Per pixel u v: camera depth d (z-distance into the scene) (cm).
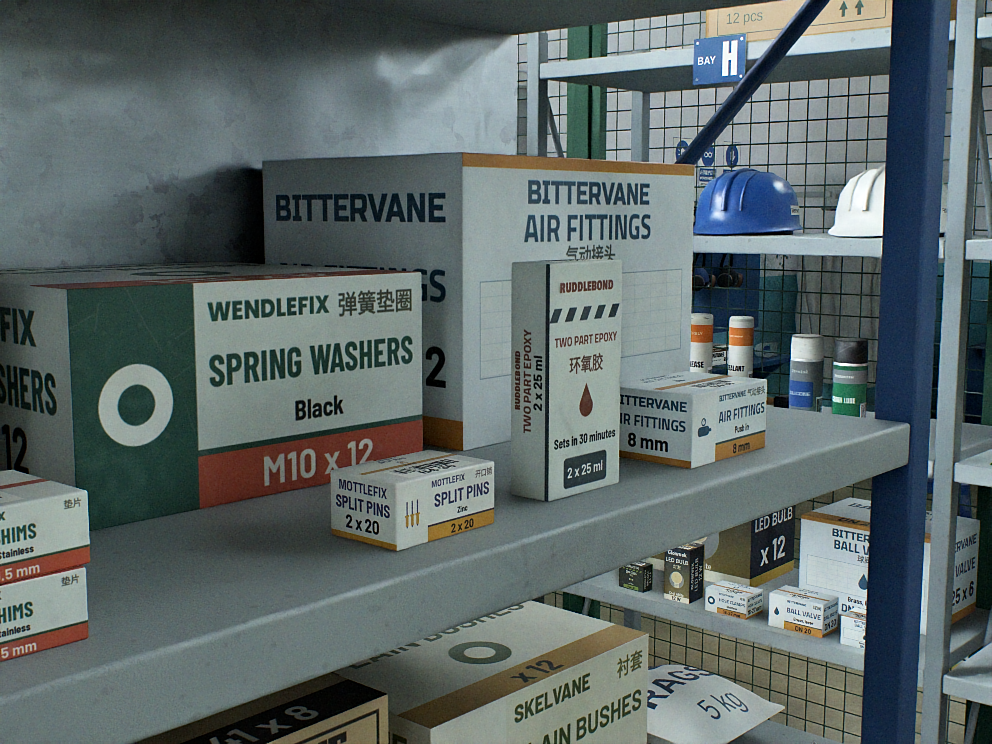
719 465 82.0
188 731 77.8
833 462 89.0
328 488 75.2
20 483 49.3
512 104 123.0
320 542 62.9
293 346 73.5
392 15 110.0
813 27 234.7
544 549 64.8
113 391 65.1
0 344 68.6
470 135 118.9
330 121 105.8
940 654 224.8
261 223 101.3
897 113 97.1
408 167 87.4
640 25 538.6
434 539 63.2
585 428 73.6
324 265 94.5
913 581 101.5
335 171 92.6
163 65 93.2
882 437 94.9
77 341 63.4
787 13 238.1
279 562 59.3
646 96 306.2
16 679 44.5
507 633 110.5
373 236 90.5
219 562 59.3
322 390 75.4
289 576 57.1
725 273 592.5
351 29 106.6
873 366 627.0
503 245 88.0
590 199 95.3
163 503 68.0
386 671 101.3
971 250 213.9
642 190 100.6
